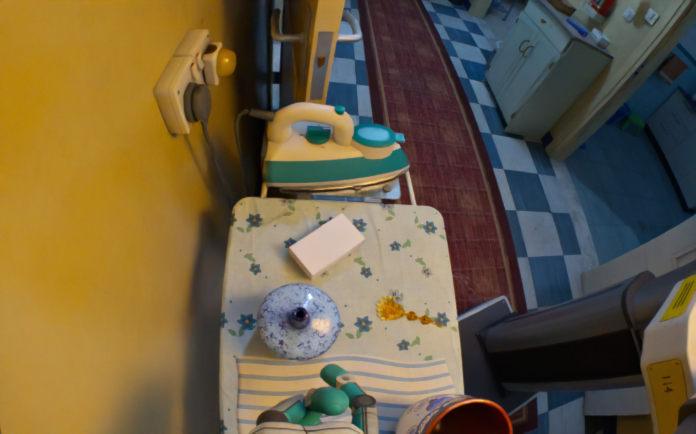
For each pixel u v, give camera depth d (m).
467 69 2.342
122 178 0.266
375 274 0.469
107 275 0.237
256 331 0.398
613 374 0.517
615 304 0.537
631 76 1.234
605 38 1.300
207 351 0.580
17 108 0.108
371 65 2.101
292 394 0.364
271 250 0.458
